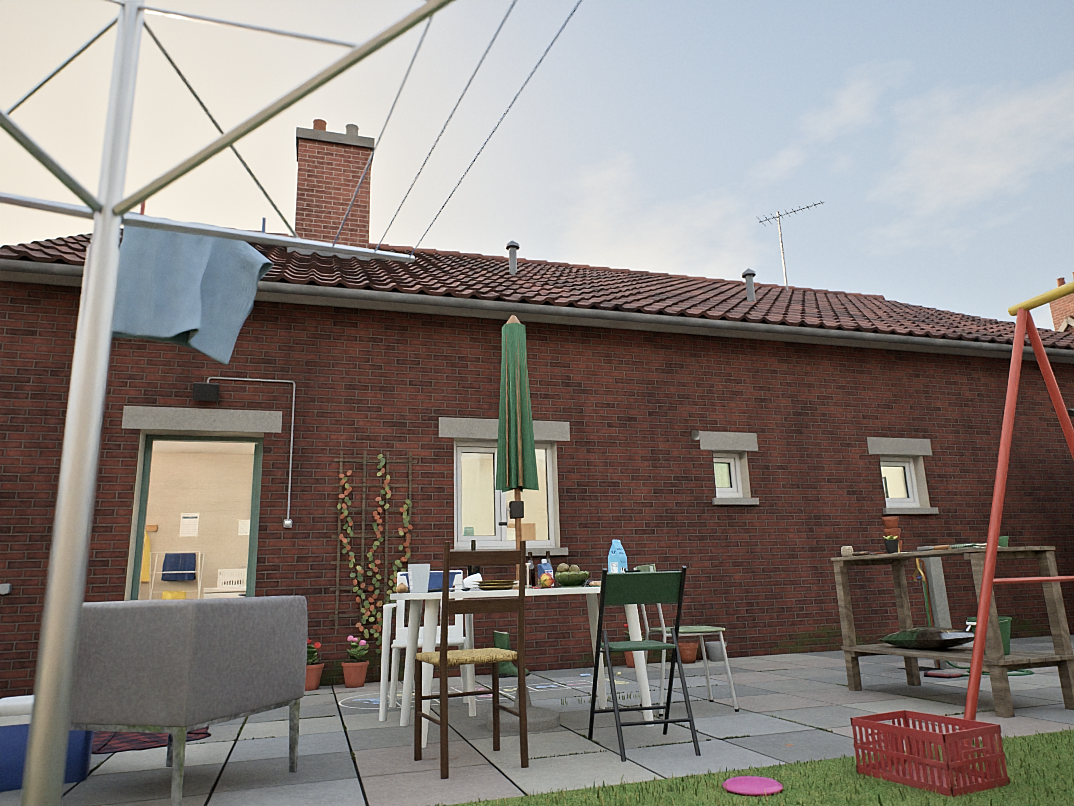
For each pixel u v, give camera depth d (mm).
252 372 6446
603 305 7542
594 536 7032
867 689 4874
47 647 1061
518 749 3418
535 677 6117
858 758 2815
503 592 3724
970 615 8117
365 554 6373
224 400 6323
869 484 8123
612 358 7536
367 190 10049
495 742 3411
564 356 7380
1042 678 5100
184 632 2634
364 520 6417
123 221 1265
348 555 6330
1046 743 3187
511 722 3840
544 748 3421
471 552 3147
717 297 10162
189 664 2606
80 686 2720
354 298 6537
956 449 8607
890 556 4549
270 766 3243
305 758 3379
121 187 1255
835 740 3386
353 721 4305
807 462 7948
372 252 2028
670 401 7621
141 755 3559
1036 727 3519
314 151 9952
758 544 7538
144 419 6096
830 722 3808
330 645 6123
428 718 3152
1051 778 2649
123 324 1849
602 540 7047
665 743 3411
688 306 8357
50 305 6091
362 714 4542
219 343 1957
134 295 1883
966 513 8431
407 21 1101
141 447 6129
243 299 2004
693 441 7592
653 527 7235
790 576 7562
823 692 4804
